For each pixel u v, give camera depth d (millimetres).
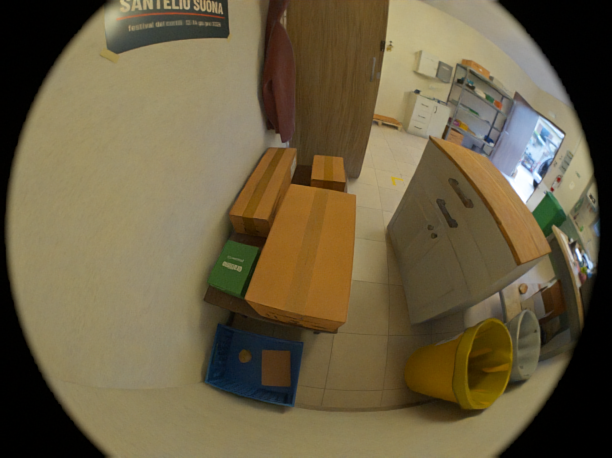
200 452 118
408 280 990
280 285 428
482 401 211
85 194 153
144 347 294
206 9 202
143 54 149
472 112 1841
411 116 2474
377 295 1010
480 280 434
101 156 171
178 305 468
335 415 508
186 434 157
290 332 886
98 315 174
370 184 1661
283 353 797
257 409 463
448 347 482
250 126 784
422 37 1403
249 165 882
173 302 444
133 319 277
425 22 1118
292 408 555
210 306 674
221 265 582
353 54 829
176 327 448
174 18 145
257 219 671
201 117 440
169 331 411
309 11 599
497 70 1017
